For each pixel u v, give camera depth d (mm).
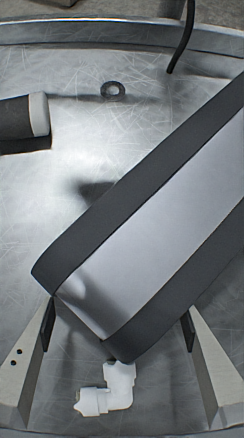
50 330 165
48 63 298
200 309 252
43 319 158
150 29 287
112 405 211
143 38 301
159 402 231
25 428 105
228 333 249
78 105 287
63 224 260
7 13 1267
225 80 309
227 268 262
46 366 232
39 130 257
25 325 239
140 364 238
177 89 300
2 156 270
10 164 269
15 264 250
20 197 263
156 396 233
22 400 110
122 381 212
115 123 285
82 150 277
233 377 118
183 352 243
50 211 262
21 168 269
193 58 312
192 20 225
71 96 289
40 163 271
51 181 268
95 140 280
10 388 111
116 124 285
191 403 232
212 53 317
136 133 284
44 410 223
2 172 267
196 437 80
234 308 254
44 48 302
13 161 270
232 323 251
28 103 246
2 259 250
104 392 215
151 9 1323
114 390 216
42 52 301
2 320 238
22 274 248
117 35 297
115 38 302
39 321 155
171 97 297
